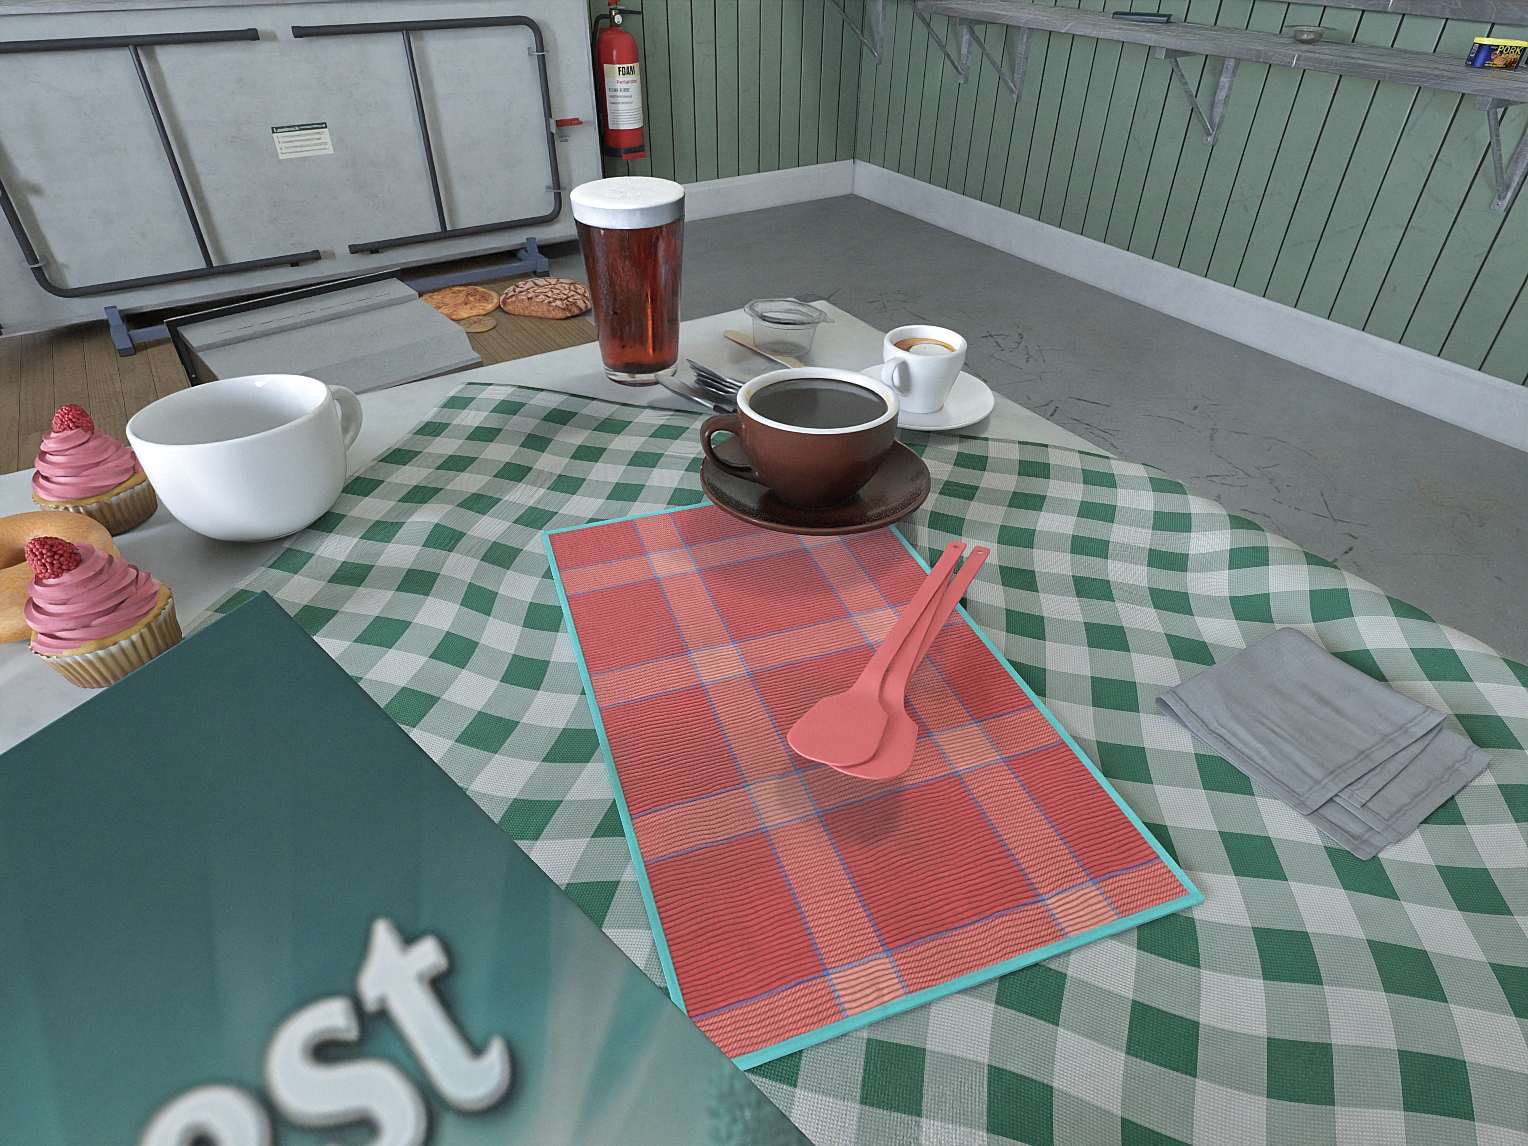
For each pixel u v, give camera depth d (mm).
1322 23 2297
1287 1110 314
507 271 3028
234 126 2539
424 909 136
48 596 446
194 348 1602
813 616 521
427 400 741
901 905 373
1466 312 2232
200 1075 114
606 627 511
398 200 2863
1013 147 3226
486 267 3186
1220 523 593
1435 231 2234
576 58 2935
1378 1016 341
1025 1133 308
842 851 394
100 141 2399
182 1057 113
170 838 123
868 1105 314
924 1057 327
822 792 419
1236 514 607
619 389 761
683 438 693
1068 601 539
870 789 421
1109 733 455
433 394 750
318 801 135
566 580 545
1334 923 372
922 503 567
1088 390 2453
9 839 113
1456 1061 328
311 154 2672
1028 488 641
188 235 2610
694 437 694
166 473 520
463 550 573
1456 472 2125
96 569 455
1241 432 2271
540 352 2611
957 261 3297
